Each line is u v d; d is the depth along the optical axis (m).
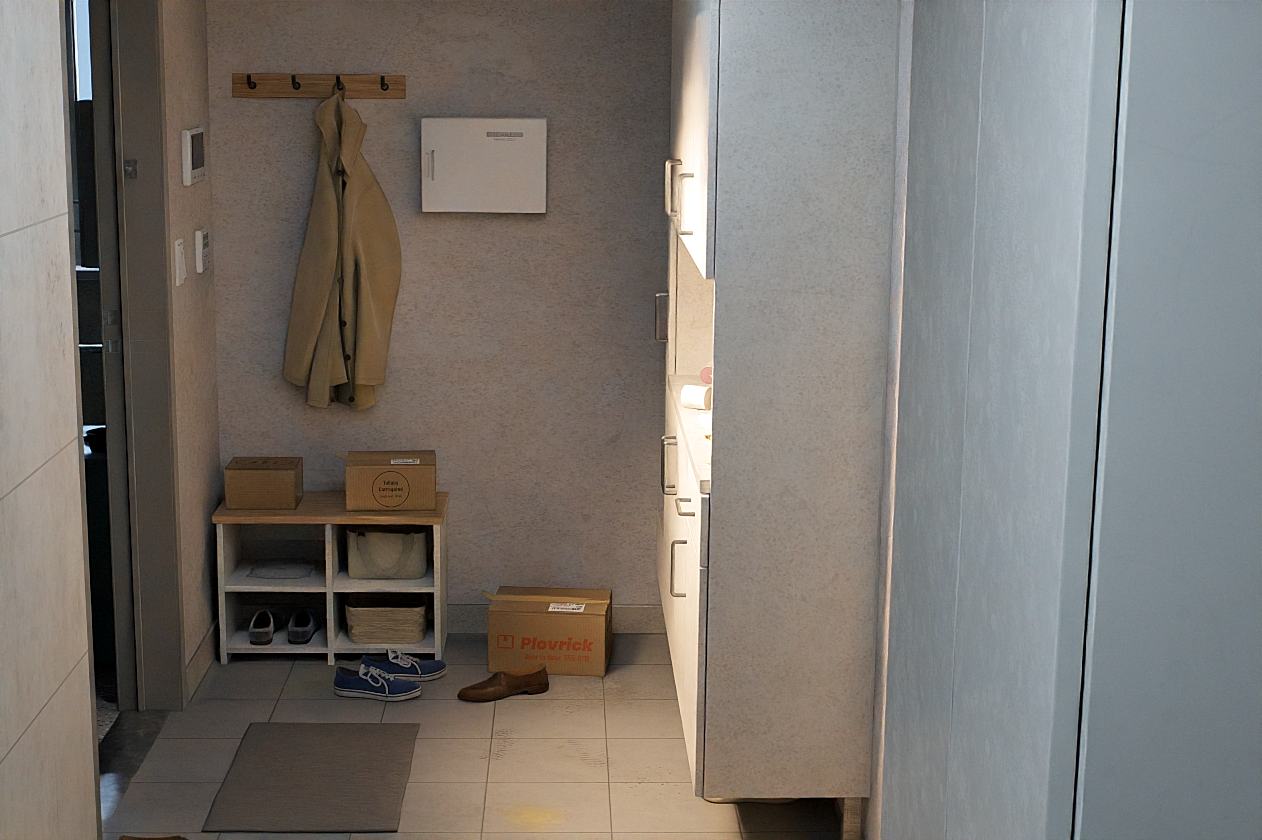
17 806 3.389
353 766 4.743
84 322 6.451
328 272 5.408
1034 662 1.225
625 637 5.808
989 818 1.350
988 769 1.355
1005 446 1.309
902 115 3.741
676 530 4.780
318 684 5.349
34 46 3.472
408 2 5.453
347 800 4.531
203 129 5.282
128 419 4.943
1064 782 1.190
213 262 5.576
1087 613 1.173
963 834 1.438
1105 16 1.097
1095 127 1.110
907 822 1.671
